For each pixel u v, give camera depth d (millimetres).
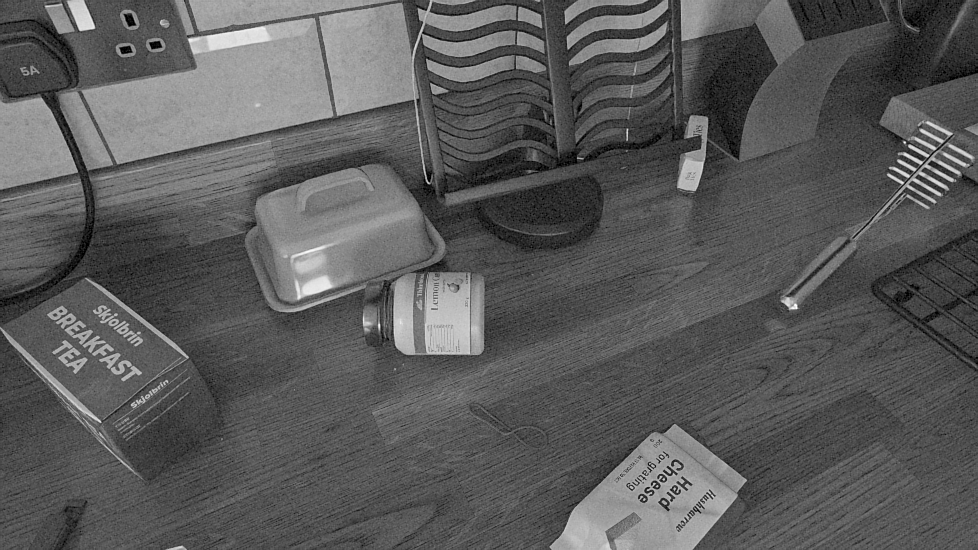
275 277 581
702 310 584
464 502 448
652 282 610
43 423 489
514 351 547
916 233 668
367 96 624
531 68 690
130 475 459
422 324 495
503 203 646
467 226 667
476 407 505
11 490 450
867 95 884
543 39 544
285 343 550
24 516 436
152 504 444
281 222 555
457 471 465
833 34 640
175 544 424
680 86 603
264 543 425
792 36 636
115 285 598
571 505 447
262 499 448
